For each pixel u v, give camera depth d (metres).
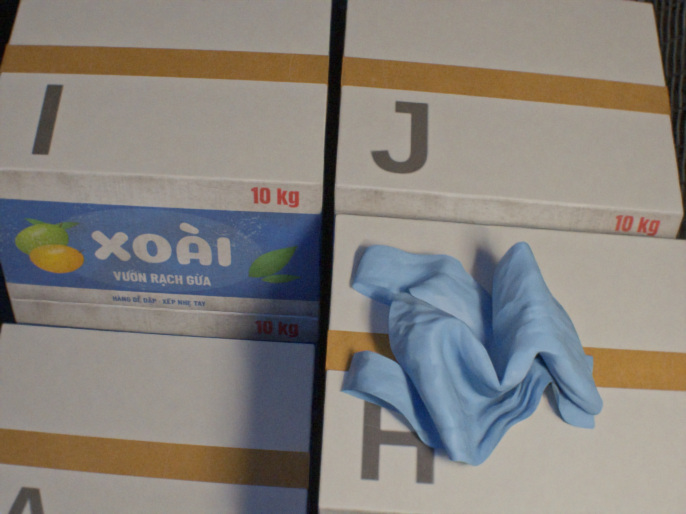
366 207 1.570
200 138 1.584
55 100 1.617
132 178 1.553
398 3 1.731
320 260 1.657
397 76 1.651
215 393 1.672
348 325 1.432
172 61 1.659
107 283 1.706
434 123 1.607
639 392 1.388
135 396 1.666
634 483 1.323
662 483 1.323
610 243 1.506
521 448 1.347
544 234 1.511
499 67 1.667
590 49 1.692
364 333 1.426
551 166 1.572
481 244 1.500
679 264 1.490
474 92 1.639
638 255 1.496
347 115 1.611
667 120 1.623
